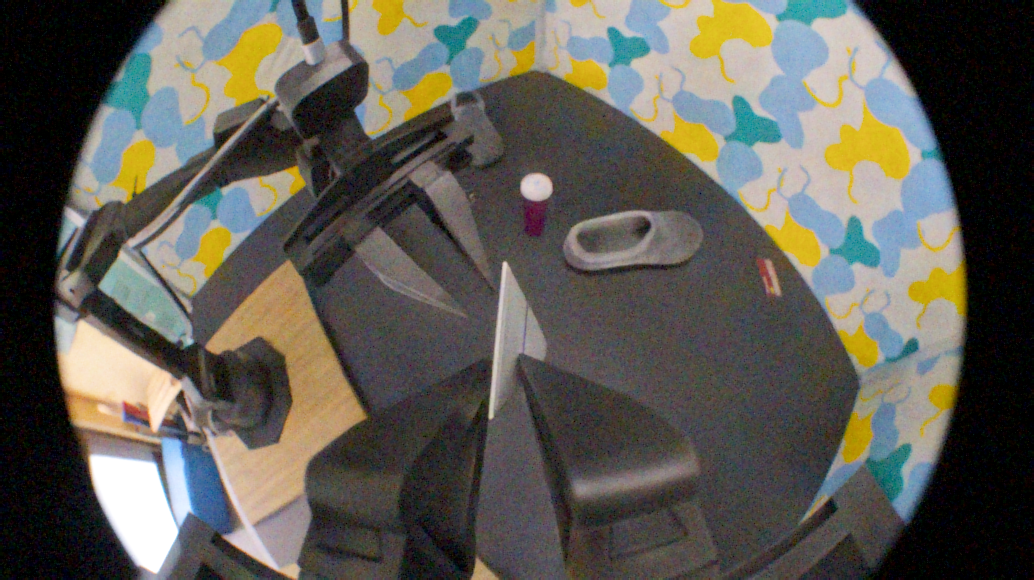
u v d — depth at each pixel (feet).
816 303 1.521
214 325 1.572
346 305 1.604
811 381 1.307
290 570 0.908
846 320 1.294
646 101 1.980
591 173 1.930
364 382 1.438
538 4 1.840
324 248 0.559
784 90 0.936
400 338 1.526
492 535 1.145
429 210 0.671
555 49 2.245
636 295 1.585
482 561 1.064
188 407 3.329
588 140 2.073
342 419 1.318
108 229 0.208
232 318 1.541
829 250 1.266
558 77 2.502
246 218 1.772
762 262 1.653
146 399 2.537
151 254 1.064
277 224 1.887
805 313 1.497
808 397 1.269
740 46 0.972
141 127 0.475
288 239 0.521
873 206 0.736
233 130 0.426
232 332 1.501
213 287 1.704
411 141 0.610
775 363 1.387
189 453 2.704
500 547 1.118
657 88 1.799
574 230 1.524
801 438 1.171
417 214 1.826
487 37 1.975
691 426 1.303
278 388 1.340
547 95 2.344
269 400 1.284
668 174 1.944
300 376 1.399
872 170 0.628
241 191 1.580
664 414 1.339
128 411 1.787
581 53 2.077
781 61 0.799
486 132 1.872
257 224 1.901
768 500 1.054
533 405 0.259
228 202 1.536
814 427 1.179
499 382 0.290
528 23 2.026
